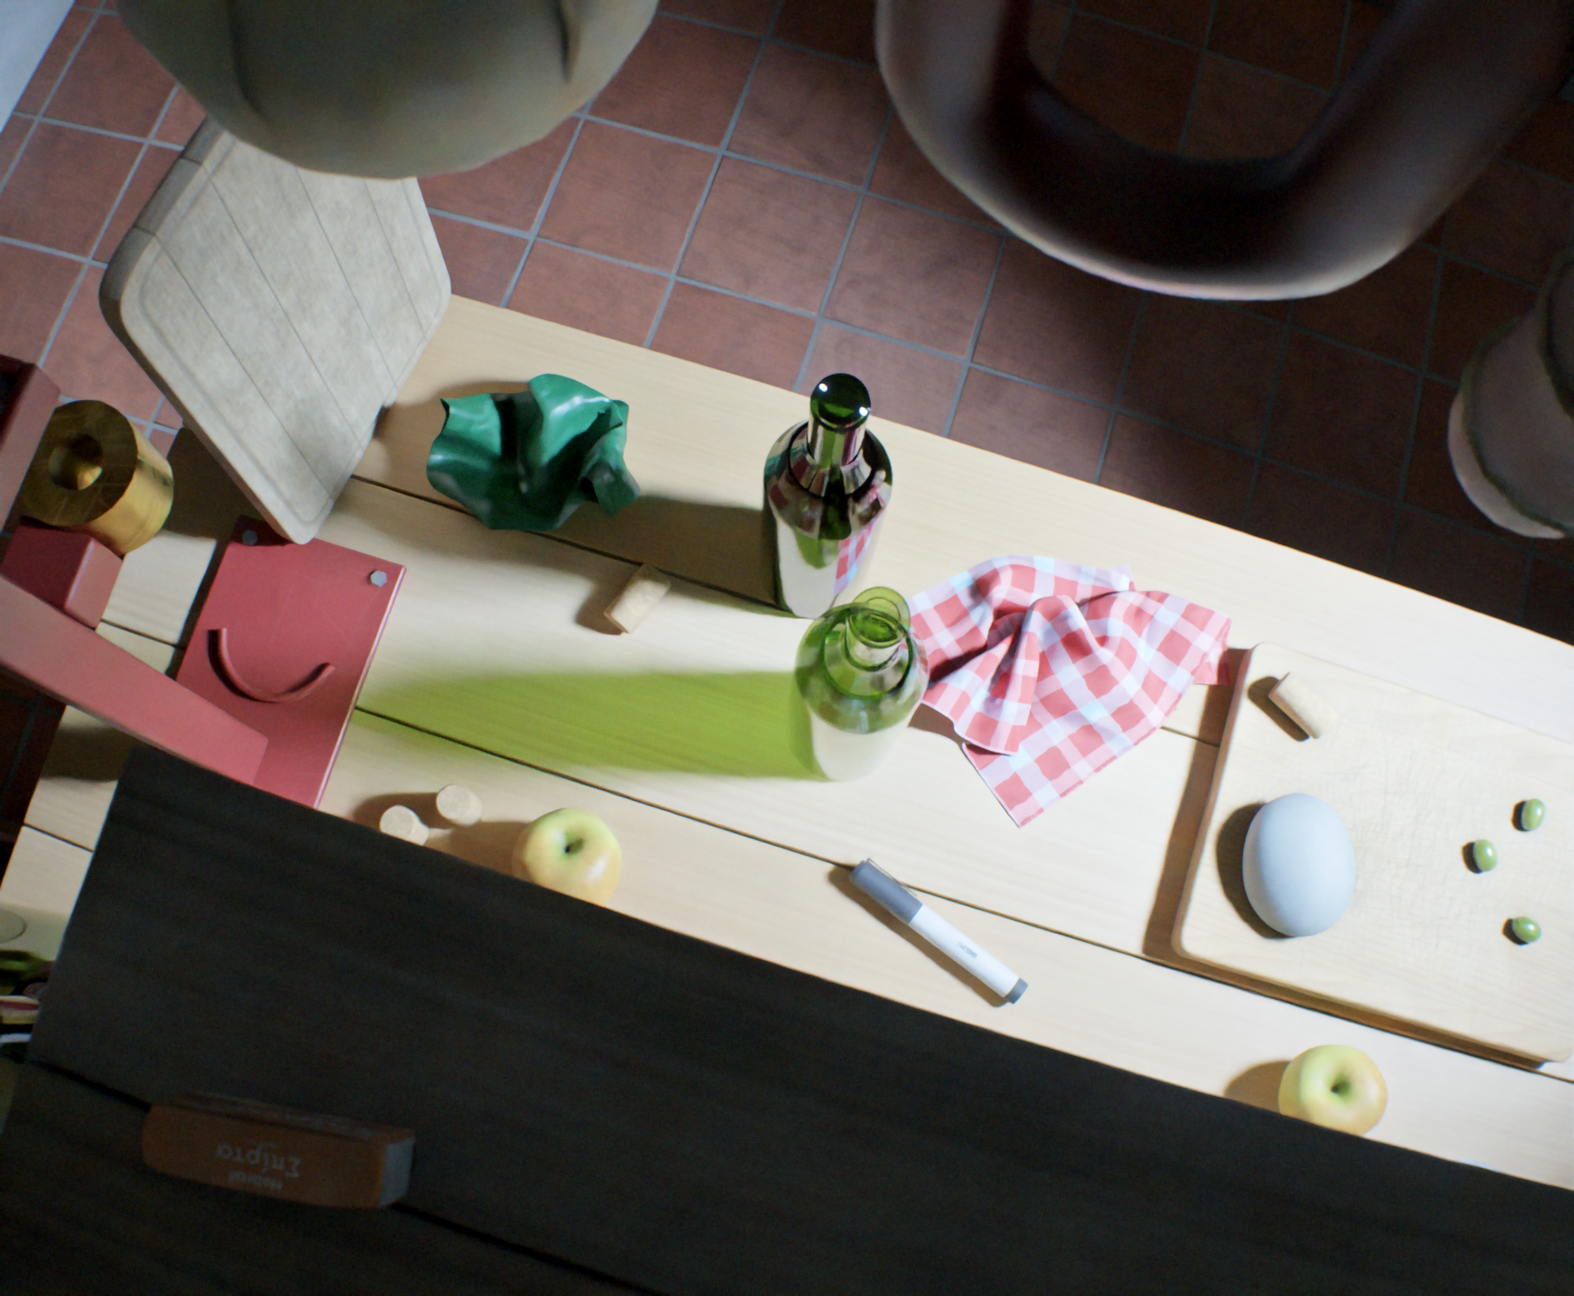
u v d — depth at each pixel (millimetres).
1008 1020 989
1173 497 1998
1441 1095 978
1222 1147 454
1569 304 309
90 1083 460
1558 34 216
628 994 464
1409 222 282
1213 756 1029
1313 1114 915
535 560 1055
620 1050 460
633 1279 445
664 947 467
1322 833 951
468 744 1029
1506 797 998
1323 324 2058
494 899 470
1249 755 1003
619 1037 461
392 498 1064
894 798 1021
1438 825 994
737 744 1028
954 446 1076
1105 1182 452
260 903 468
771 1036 461
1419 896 983
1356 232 290
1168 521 1066
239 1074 456
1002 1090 458
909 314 2052
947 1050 461
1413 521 1996
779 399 1083
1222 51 2157
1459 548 1988
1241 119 2131
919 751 1028
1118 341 2047
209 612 1036
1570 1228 448
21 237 2075
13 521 1977
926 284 2062
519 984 464
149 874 470
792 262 2067
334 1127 414
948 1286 445
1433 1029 976
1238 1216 450
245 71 275
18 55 2082
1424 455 2018
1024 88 316
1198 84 2144
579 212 2082
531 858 944
